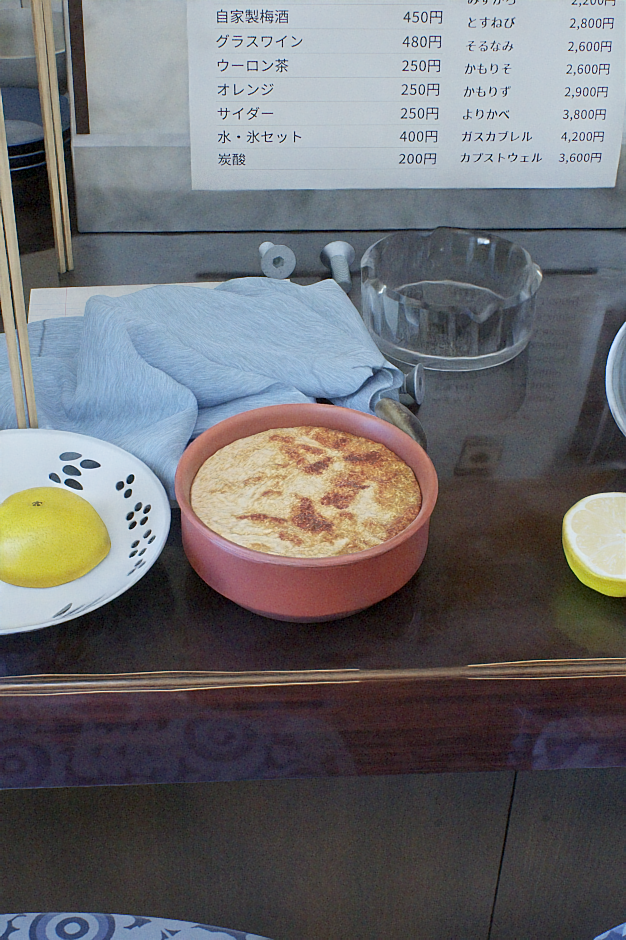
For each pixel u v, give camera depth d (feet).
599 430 2.504
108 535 2.146
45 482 2.275
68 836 3.233
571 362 2.693
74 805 3.168
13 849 3.248
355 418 2.231
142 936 2.715
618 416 2.347
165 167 3.008
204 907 3.433
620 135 3.027
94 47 2.892
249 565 1.968
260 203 3.076
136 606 2.088
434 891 3.458
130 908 3.415
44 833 3.220
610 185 3.092
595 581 2.073
